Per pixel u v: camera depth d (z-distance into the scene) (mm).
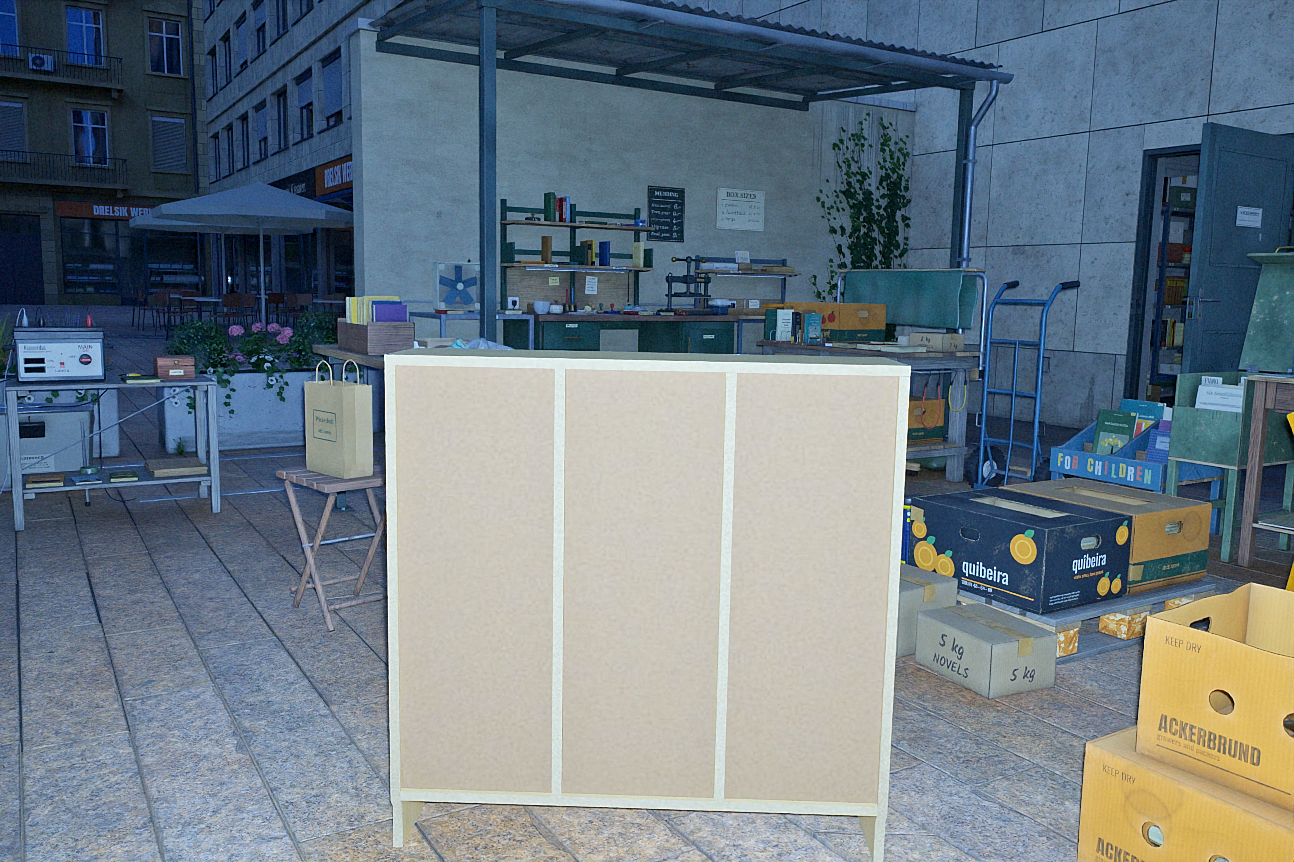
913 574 3146
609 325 8158
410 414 1822
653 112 8233
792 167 9023
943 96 9373
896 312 6235
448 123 7373
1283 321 4431
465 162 7474
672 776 1896
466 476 1834
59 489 4353
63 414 4784
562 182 7893
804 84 8534
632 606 1856
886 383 1791
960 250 7569
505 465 1829
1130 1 7790
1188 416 4266
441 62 7293
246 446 6477
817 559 1835
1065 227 8363
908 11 9682
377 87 7083
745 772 1891
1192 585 3312
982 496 3397
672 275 8513
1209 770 1713
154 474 4614
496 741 1897
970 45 9084
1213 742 1703
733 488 1823
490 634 1871
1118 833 1802
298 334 6711
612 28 5891
